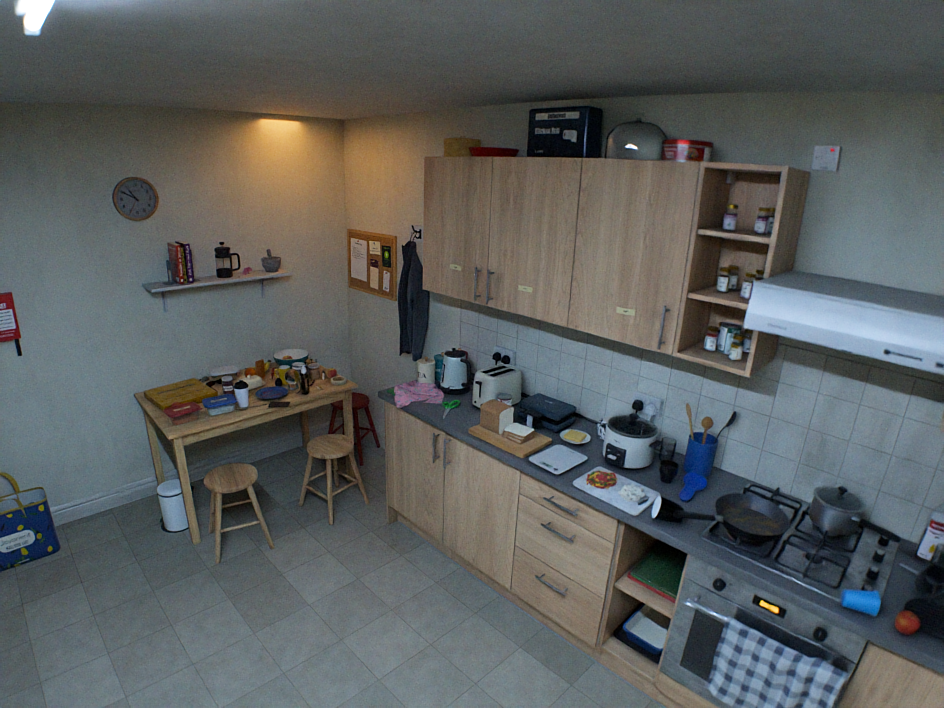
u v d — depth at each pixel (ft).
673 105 6.987
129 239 9.854
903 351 4.430
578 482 7.070
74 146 8.769
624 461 7.383
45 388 9.404
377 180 11.924
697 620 6.070
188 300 10.972
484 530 8.695
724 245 6.840
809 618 5.097
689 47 4.478
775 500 6.608
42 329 9.146
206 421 9.587
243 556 9.701
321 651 7.788
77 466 10.131
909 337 4.396
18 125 8.067
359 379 14.189
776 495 6.818
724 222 6.235
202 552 9.712
